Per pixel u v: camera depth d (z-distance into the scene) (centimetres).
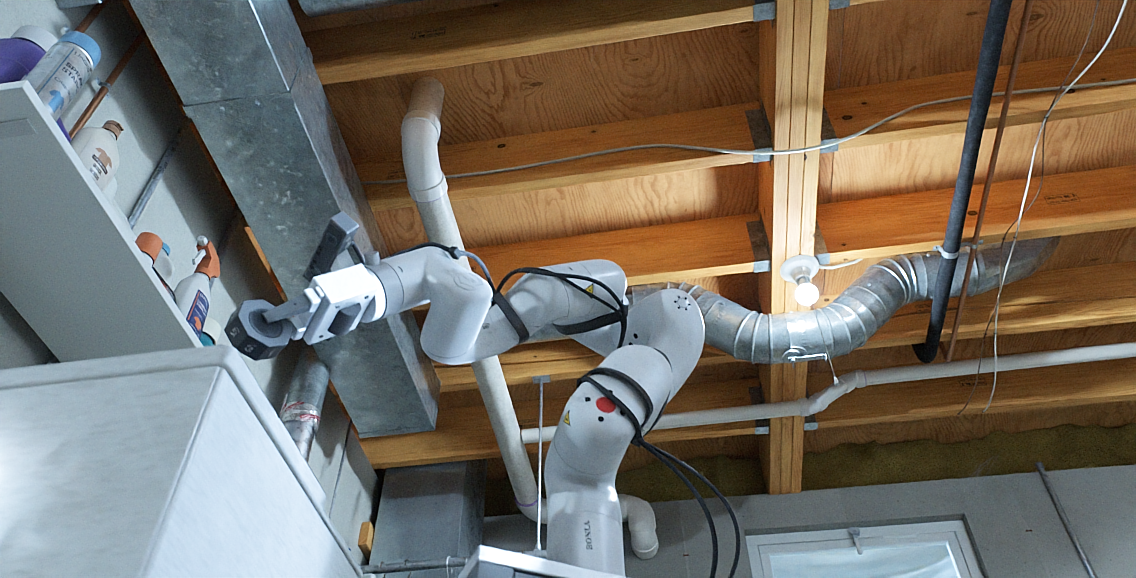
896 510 332.0
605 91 248.8
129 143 203.3
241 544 79.0
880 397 318.9
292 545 89.0
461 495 325.9
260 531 82.7
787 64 214.9
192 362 80.3
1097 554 308.1
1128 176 261.7
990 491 331.2
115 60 201.8
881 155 263.4
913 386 319.9
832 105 242.7
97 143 146.0
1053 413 347.8
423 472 336.4
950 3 230.3
